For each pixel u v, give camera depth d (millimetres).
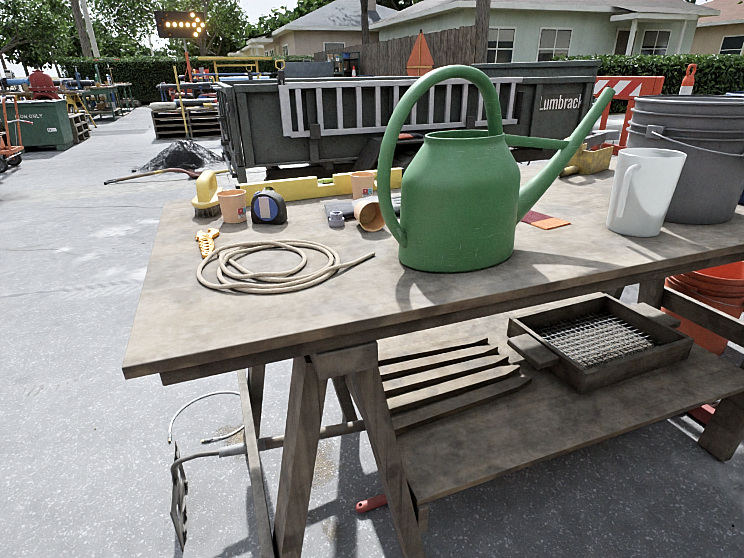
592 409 1123
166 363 503
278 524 834
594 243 808
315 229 902
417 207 664
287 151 2518
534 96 2909
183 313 594
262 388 1286
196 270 723
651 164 772
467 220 660
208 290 656
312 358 640
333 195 1143
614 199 848
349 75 14015
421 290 646
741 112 793
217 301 624
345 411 1435
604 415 1103
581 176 1305
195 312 596
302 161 2554
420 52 8179
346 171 2913
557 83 2946
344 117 2552
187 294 645
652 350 1233
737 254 846
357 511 1185
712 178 850
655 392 1178
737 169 844
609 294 1688
